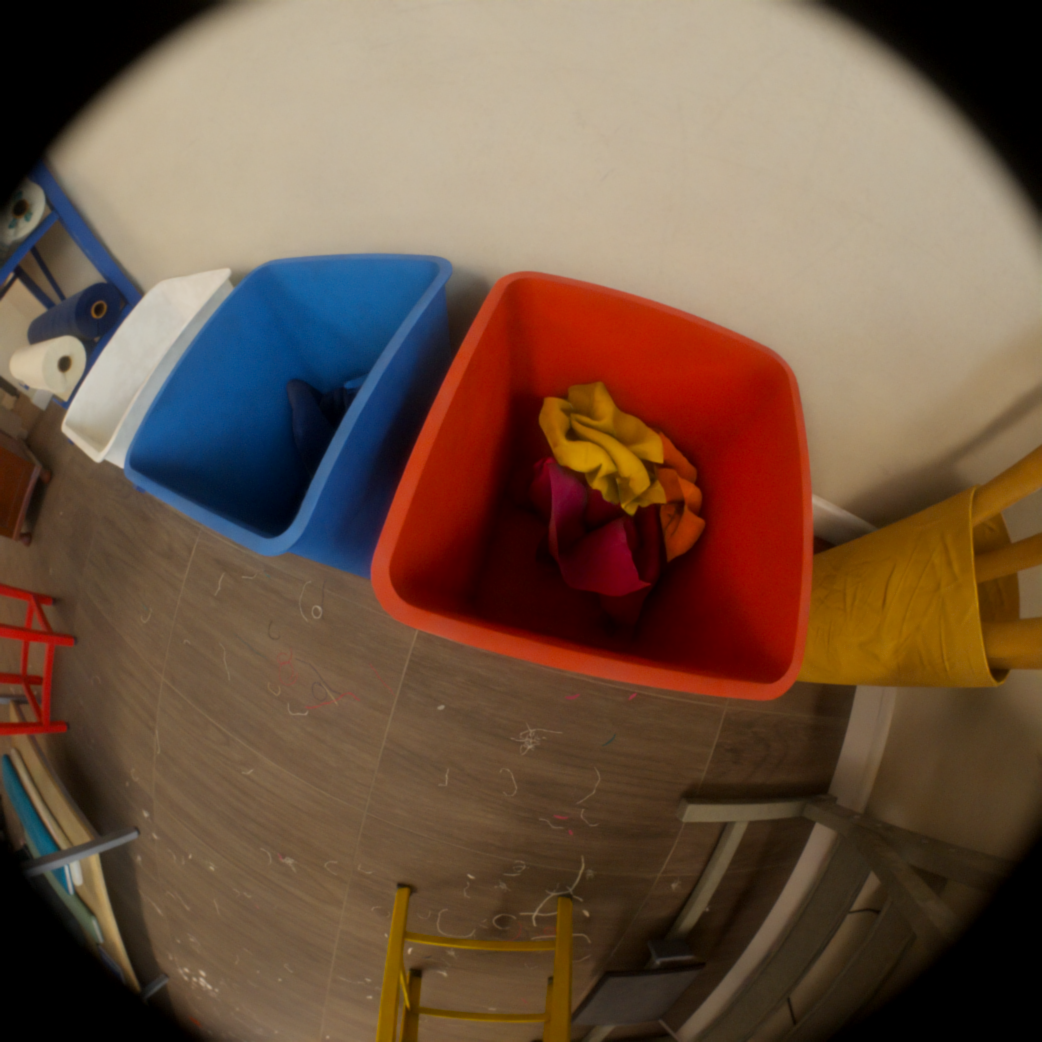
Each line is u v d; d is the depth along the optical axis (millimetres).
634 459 413
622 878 531
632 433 492
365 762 600
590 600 674
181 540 708
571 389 513
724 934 443
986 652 174
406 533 276
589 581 473
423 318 356
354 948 422
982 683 182
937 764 297
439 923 479
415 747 617
